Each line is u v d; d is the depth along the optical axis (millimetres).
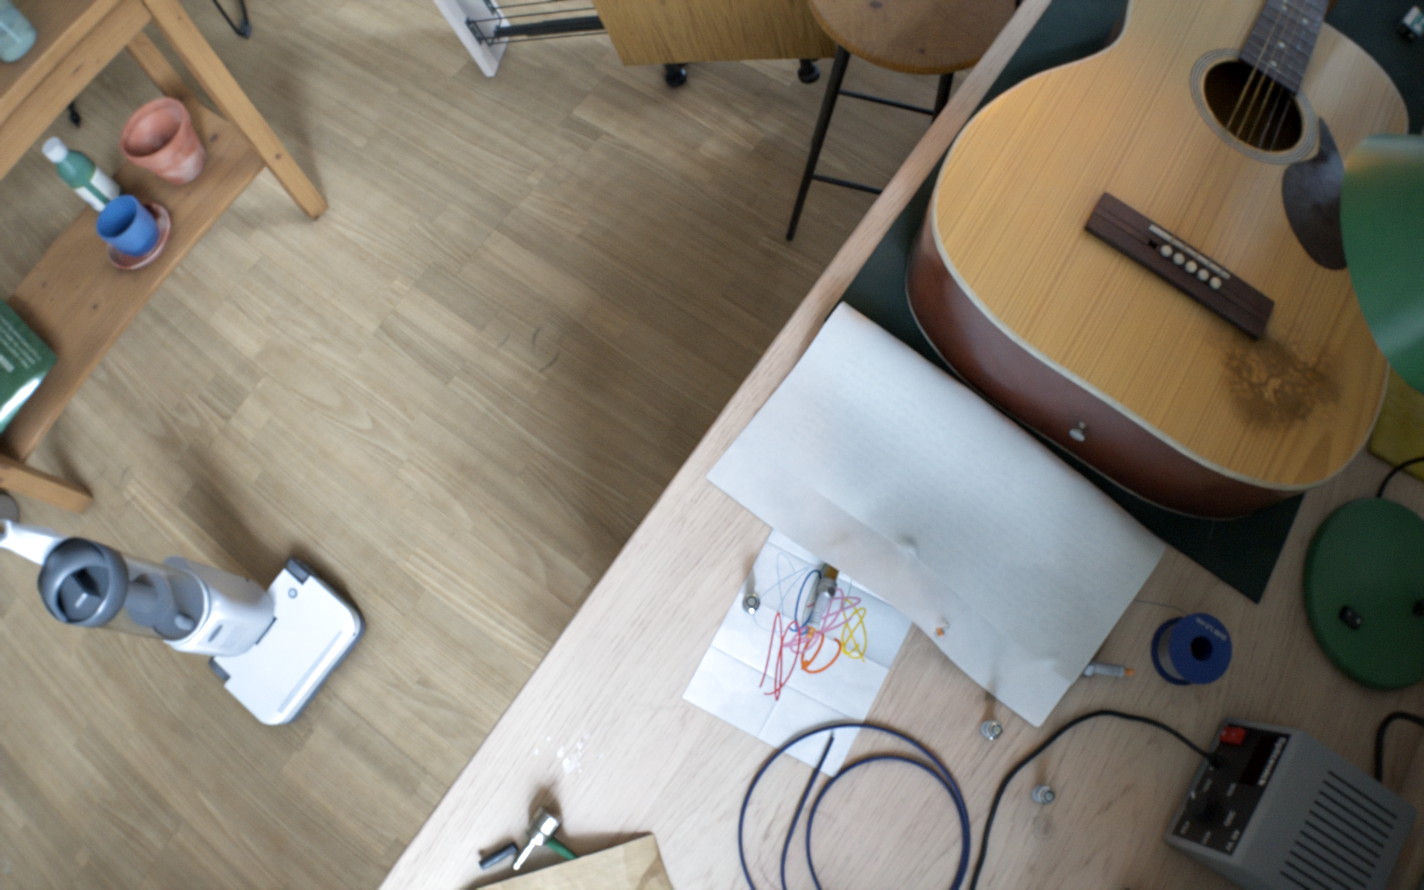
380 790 1410
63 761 1408
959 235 601
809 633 618
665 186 1755
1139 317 583
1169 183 617
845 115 1808
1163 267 586
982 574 640
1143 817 587
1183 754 600
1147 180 617
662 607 637
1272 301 579
